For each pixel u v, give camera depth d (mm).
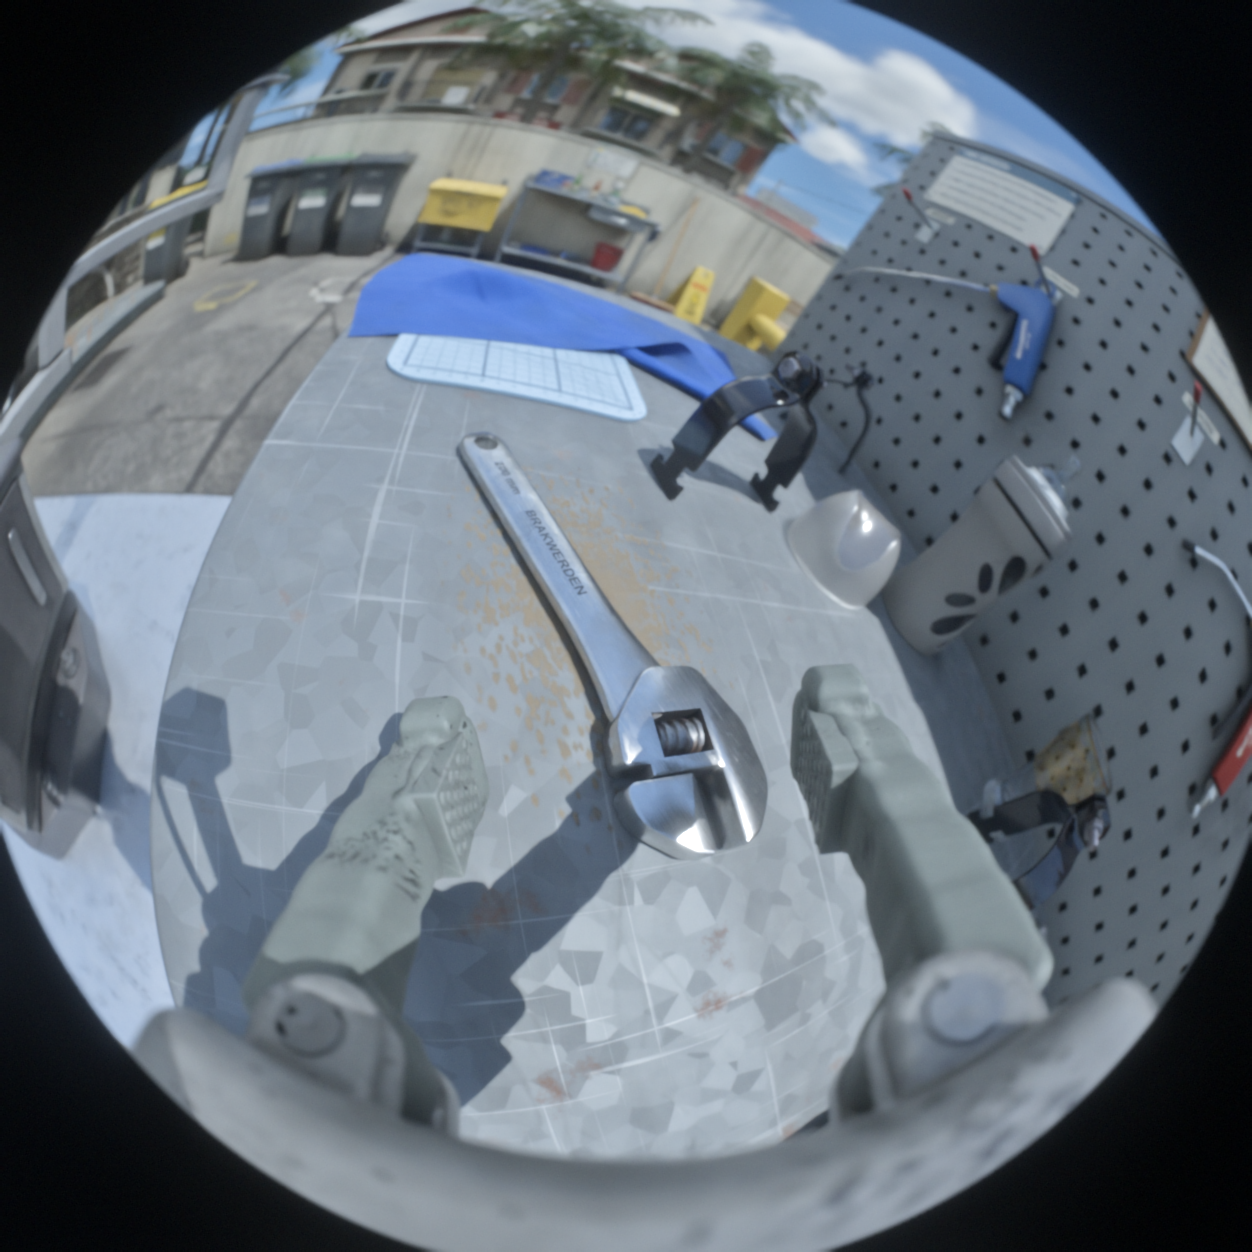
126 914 94
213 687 98
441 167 2180
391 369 215
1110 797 176
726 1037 102
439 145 1953
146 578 226
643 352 366
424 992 83
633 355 335
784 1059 99
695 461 229
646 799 129
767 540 266
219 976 52
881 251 380
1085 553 225
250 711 102
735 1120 79
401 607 145
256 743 98
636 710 145
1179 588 132
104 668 169
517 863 116
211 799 82
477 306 302
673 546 224
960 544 237
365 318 241
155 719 188
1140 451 155
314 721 112
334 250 2349
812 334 516
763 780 149
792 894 143
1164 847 103
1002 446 295
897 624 281
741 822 136
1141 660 170
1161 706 145
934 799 60
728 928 127
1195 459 93
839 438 488
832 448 451
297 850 89
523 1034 85
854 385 363
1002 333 252
